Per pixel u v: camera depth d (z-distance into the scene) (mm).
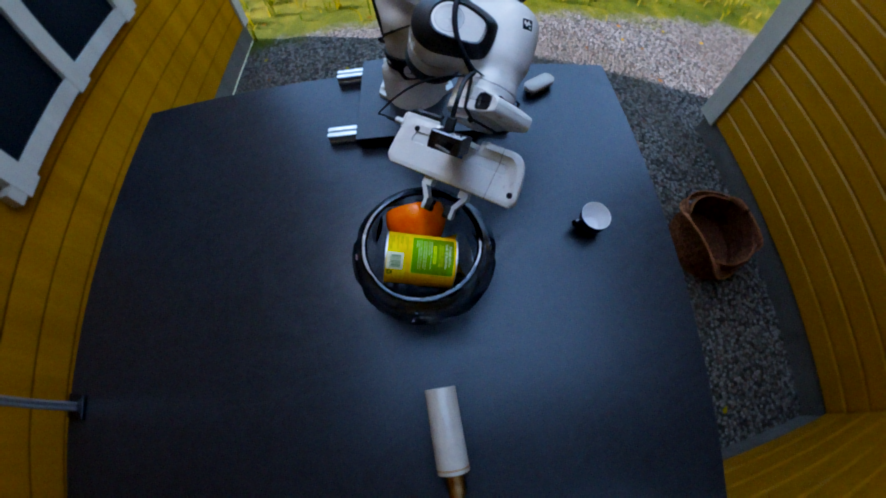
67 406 511
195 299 650
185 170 790
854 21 791
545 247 684
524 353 603
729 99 1596
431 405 526
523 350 605
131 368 587
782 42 1179
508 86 424
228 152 806
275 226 715
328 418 561
